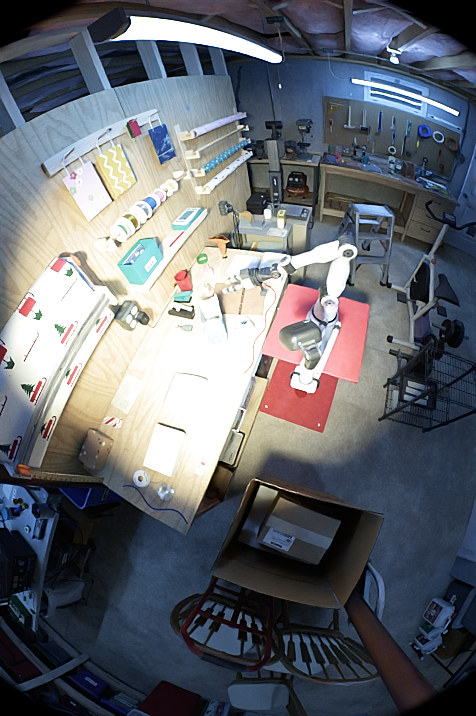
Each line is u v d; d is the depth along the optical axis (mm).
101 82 318
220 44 211
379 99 1121
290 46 674
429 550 983
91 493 1146
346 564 633
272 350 974
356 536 696
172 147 775
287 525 738
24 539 856
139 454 891
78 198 528
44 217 477
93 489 1161
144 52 330
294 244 1823
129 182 681
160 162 765
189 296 1196
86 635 892
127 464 878
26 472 448
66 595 925
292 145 1730
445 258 2164
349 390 1729
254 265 1237
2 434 414
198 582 1245
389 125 1375
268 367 1828
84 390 860
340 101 1380
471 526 889
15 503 902
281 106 1741
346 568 614
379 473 1401
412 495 1251
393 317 1933
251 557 835
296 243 1804
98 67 248
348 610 459
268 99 1686
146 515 1546
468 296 1858
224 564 700
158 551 1396
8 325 427
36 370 509
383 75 767
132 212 733
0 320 456
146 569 1324
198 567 1308
